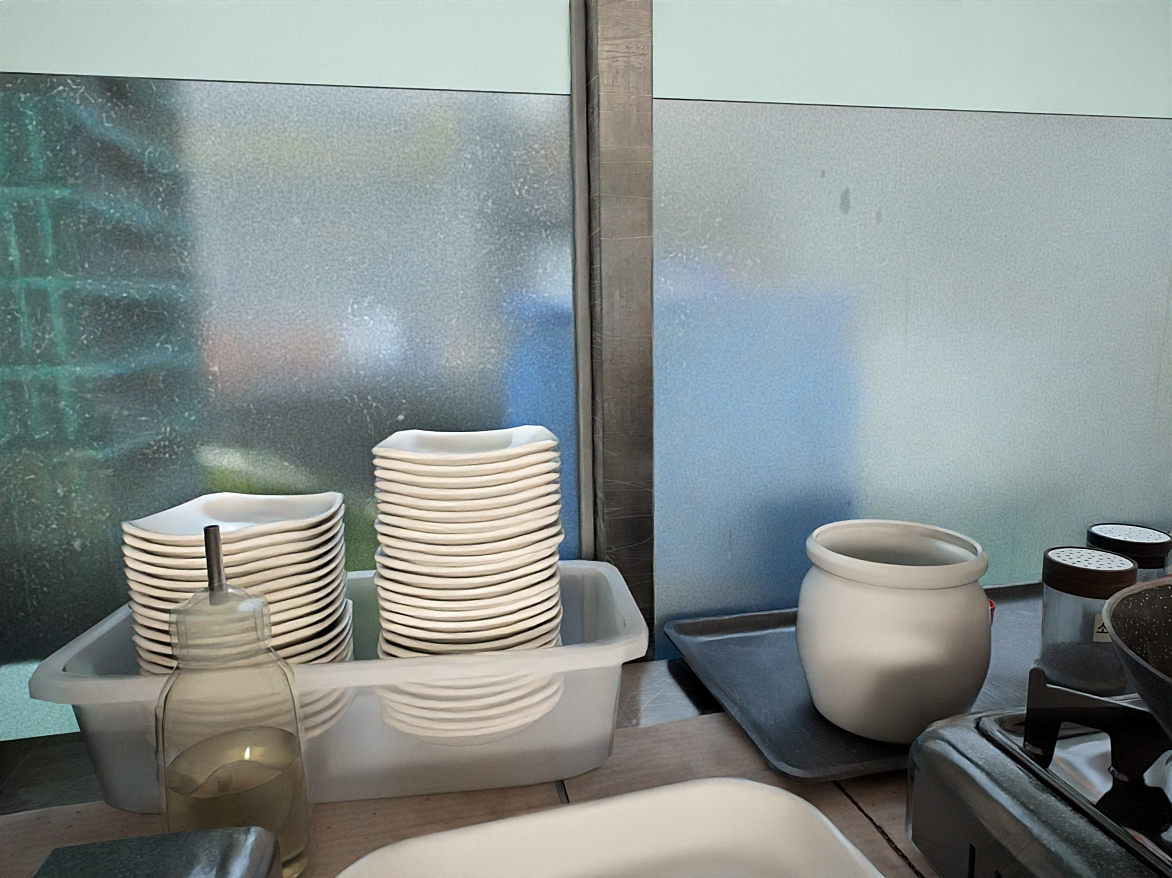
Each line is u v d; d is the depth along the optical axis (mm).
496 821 434
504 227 3987
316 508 617
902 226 4476
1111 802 377
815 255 4387
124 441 767
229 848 339
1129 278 3856
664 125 4086
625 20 642
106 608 762
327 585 592
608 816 448
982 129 4469
